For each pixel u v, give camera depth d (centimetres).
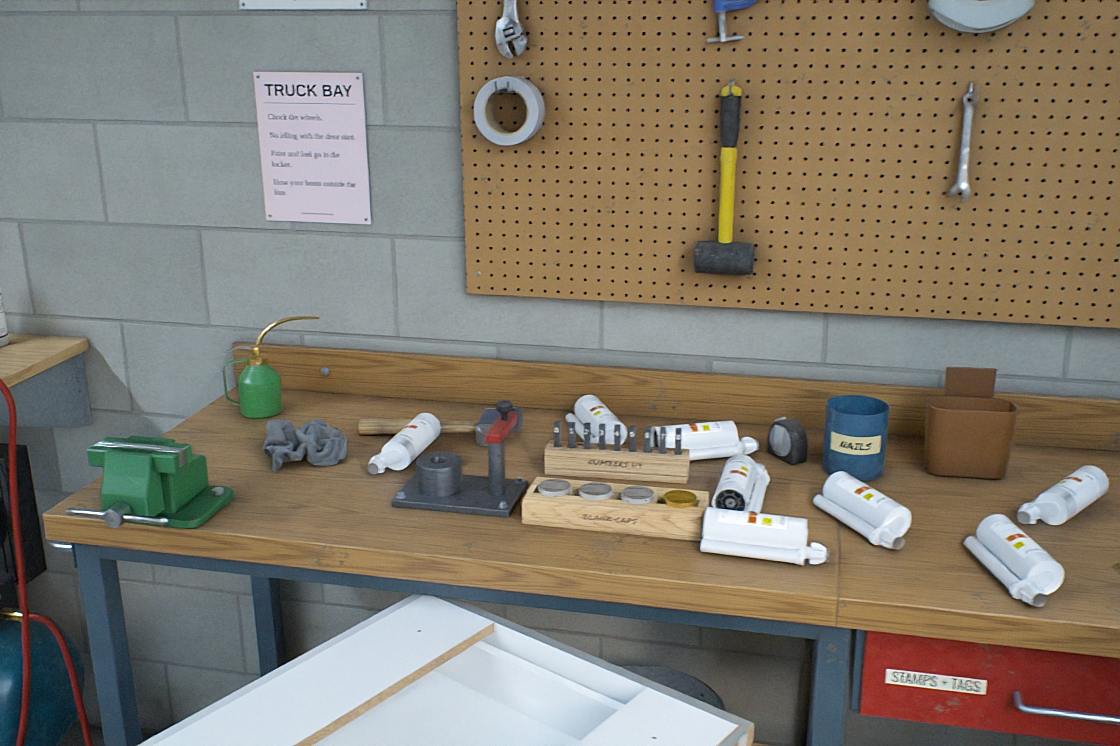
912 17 187.3
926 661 159.0
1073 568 161.7
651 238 208.4
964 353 204.4
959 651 157.5
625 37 198.6
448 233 219.4
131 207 233.2
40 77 228.8
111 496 170.8
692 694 211.5
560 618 239.9
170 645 265.7
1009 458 198.9
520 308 220.8
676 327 214.9
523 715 164.7
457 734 160.7
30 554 255.9
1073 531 172.5
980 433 187.6
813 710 165.0
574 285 214.4
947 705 160.4
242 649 261.4
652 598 160.9
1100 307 194.5
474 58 205.6
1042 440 203.8
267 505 183.2
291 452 195.8
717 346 214.3
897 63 190.0
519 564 164.2
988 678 157.7
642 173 205.1
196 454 184.7
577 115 204.6
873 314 203.5
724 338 213.5
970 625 151.5
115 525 168.3
